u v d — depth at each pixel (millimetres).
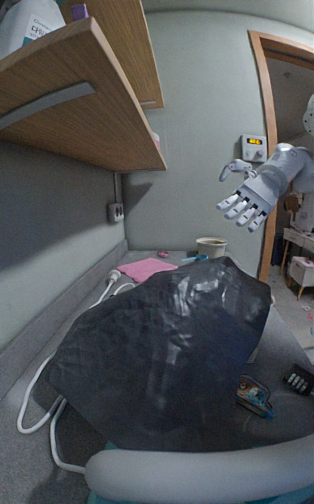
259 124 639
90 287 525
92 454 134
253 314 224
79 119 201
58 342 321
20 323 266
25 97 115
